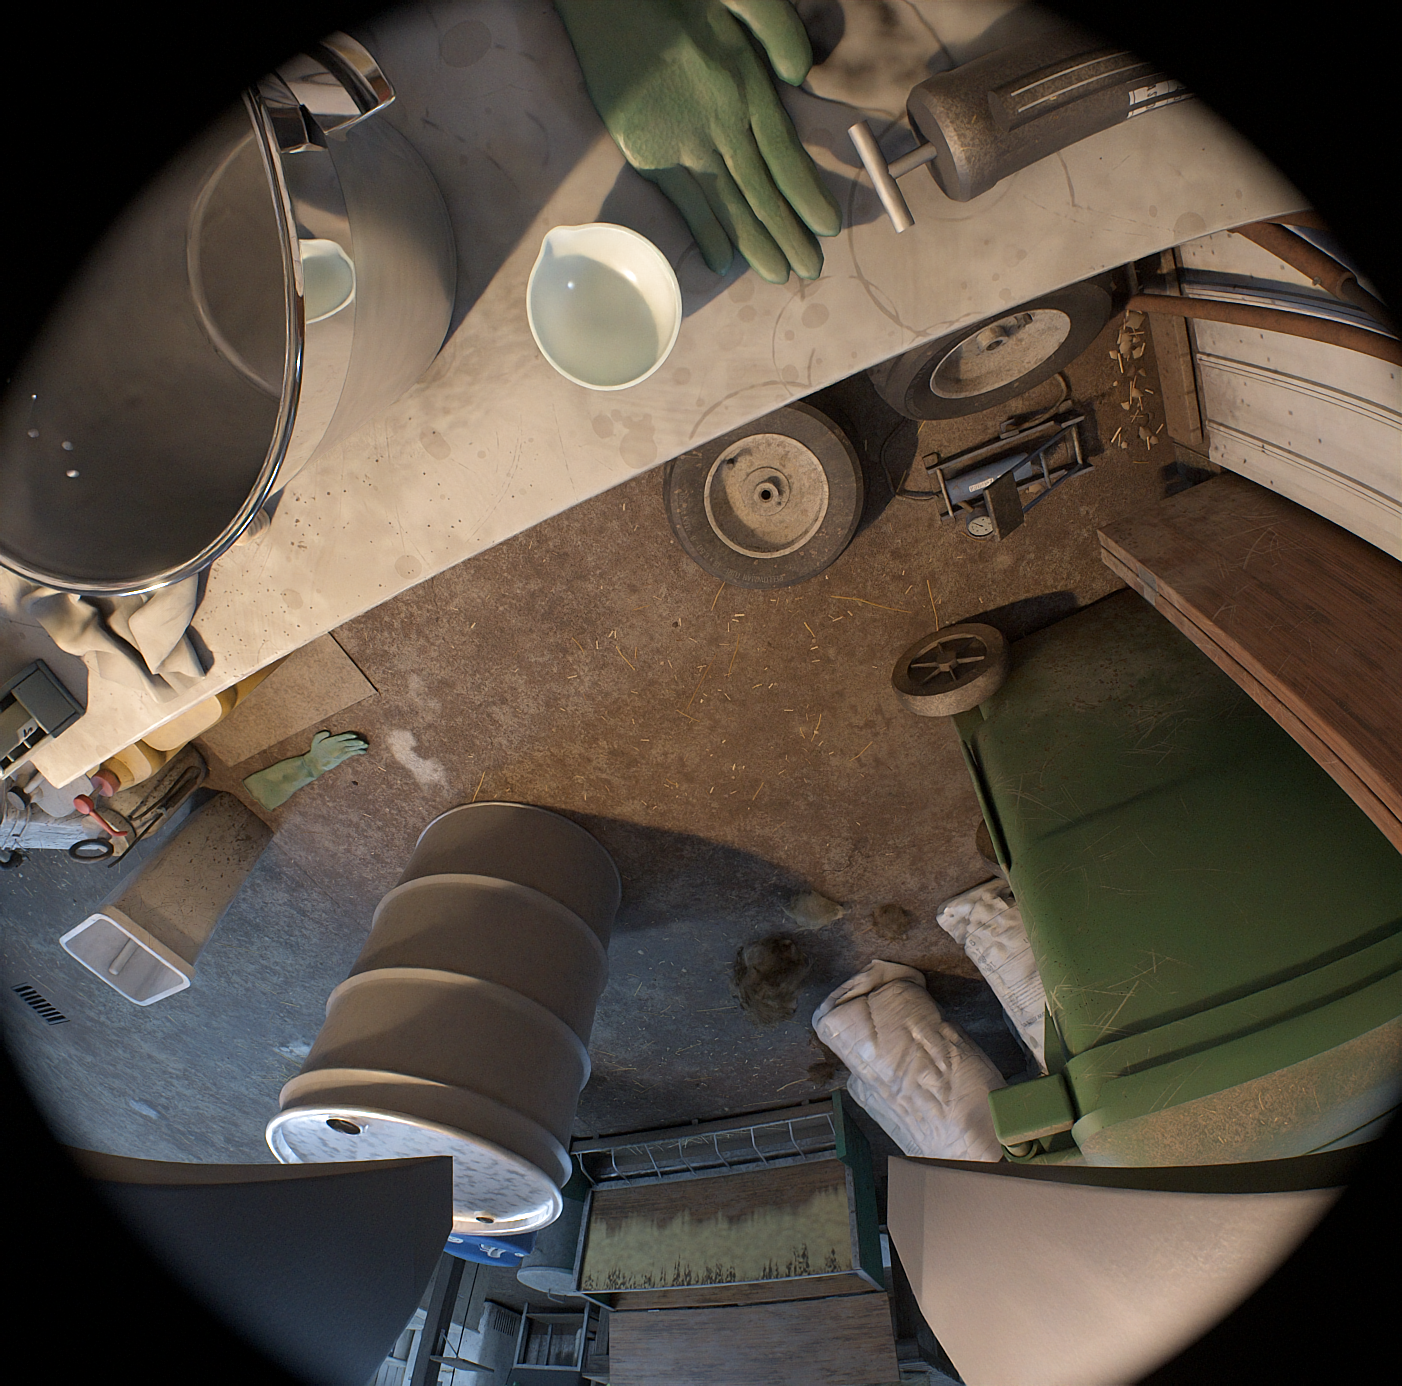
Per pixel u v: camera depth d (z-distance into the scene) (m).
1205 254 0.896
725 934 2.119
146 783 1.619
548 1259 2.787
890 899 2.000
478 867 1.645
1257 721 0.960
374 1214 0.064
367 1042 1.255
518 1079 1.305
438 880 1.606
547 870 1.709
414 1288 0.069
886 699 1.614
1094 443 1.266
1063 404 1.222
